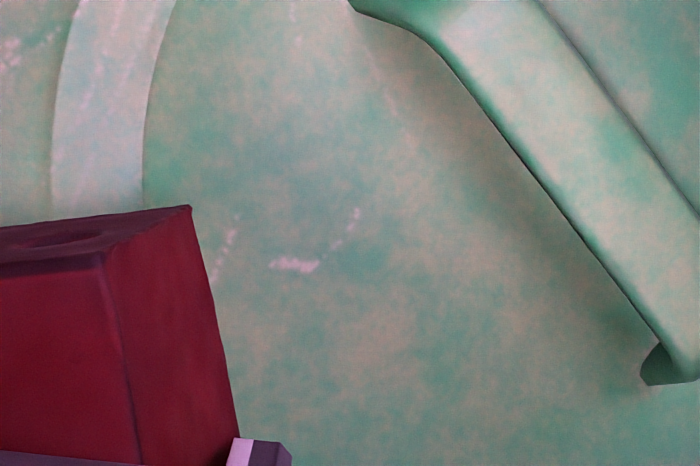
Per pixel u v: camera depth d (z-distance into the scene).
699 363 0.363
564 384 0.387
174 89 0.354
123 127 0.351
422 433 0.377
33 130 0.343
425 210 0.373
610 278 0.388
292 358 0.366
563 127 0.345
